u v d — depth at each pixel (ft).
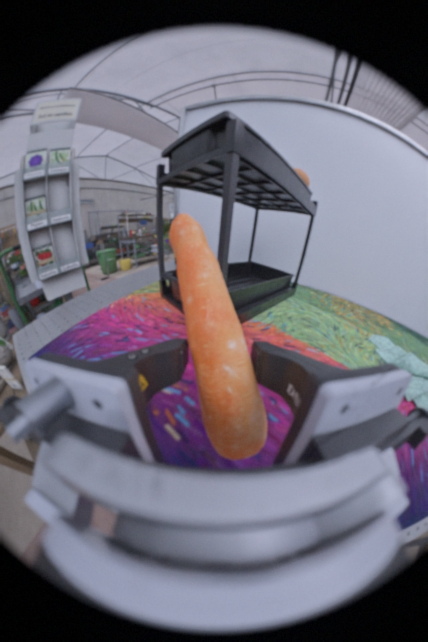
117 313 0.926
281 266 1.963
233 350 0.262
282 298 1.250
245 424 0.230
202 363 0.265
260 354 0.269
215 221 1.940
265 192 0.763
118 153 8.325
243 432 0.226
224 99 0.673
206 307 0.271
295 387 0.204
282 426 0.439
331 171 0.987
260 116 0.802
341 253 1.512
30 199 0.516
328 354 0.759
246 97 0.596
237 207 1.723
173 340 0.307
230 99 0.662
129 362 0.183
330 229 1.419
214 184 0.742
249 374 0.263
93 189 9.269
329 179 1.062
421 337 1.163
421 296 1.093
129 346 0.689
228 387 0.244
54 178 0.609
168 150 0.475
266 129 0.920
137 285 1.380
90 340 0.684
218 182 0.699
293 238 1.691
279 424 0.445
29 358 0.480
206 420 0.257
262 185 0.655
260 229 1.792
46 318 0.803
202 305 0.273
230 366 0.252
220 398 0.243
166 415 0.448
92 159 7.075
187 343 0.318
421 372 0.462
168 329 0.832
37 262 0.925
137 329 0.806
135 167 11.866
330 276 1.737
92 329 0.761
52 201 0.754
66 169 0.616
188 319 0.288
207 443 0.388
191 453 0.358
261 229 1.787
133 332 0.780
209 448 0.376
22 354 0.485
